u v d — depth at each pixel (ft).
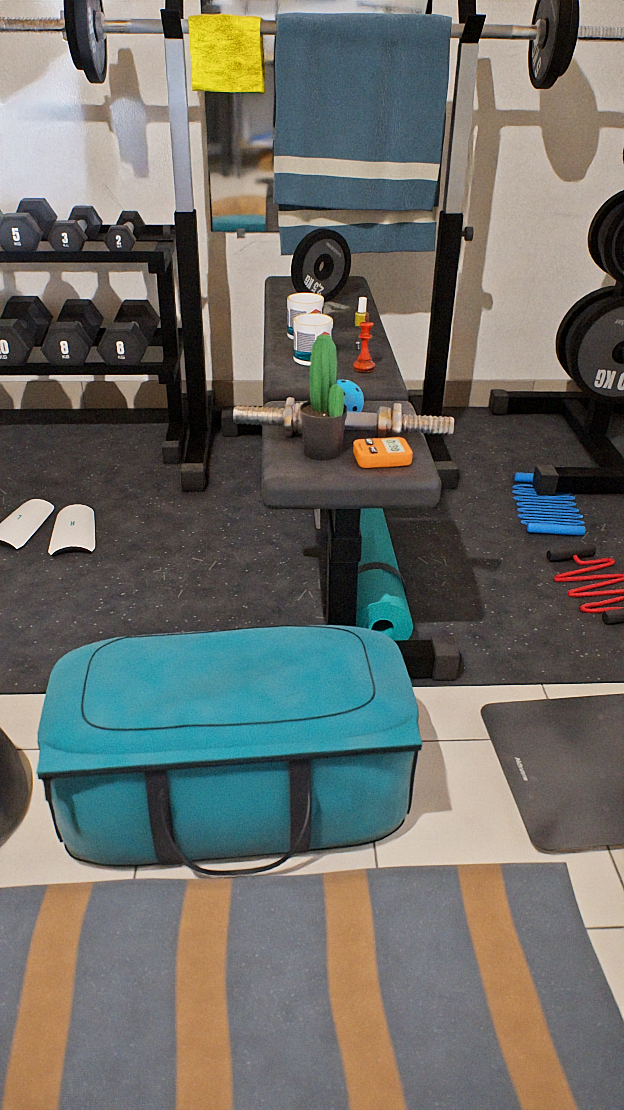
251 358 7.961
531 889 3.669
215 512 6.462
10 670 4.880
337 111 5.946
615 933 3.539
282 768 3.468
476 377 8.167
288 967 3.360
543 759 4.271
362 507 4.004
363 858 3.844
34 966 3.343
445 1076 3.025
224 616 5.347
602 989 3.288
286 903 3.594
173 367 6.934
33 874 3.746
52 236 6.291
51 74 6.571
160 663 3.696
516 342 7.984
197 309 6.678
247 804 3.542
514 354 8.051
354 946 3.437
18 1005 3.219
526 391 8.149
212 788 3.473
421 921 3.530
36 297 7.283
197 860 3.743
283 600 5.502
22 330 6.734
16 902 3.578
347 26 5.633
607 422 7.306
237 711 3.461
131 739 3.365
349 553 4.334
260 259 7.448
